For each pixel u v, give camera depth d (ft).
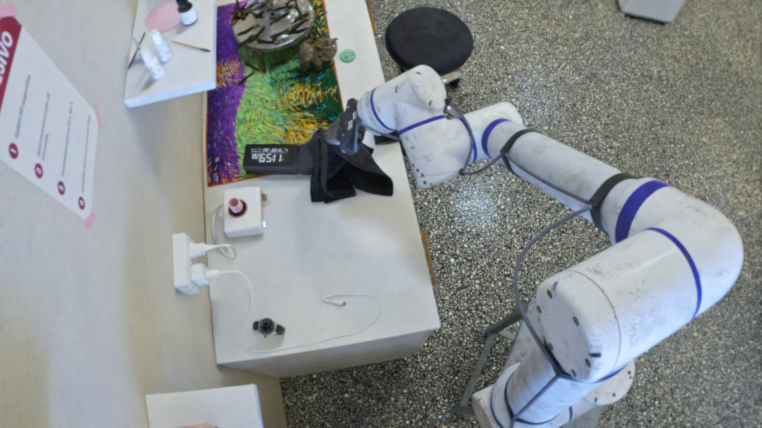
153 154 3.054
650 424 5.530
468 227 6.637
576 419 3.760
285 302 3.757
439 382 5.859
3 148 1.429
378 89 3.192
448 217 6.693
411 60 5.651
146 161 2.913
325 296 3.751
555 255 6.473
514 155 2.691
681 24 8.264
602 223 2.033
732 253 1.420
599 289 1.389
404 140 3.135
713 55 7.981
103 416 1.789
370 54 4.672
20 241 1.479
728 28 8.317
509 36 7.950
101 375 1.875
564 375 1.722
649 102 7.474
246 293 3.783
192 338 3.190
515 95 7.470
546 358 1.868
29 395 1.332
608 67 7.738
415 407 5.743
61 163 1.850
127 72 2.705
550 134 7.201
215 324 3.685
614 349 1.338
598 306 1.356
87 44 2.187
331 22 4.844
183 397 2.248
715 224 1.470
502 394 2.834
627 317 1.342
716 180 6.916
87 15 2.187
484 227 6.635
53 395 1.473
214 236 3.951
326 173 3.814
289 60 4.651
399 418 5.692
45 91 1.747
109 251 2.223
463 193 6.829
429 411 5.721
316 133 4.209
